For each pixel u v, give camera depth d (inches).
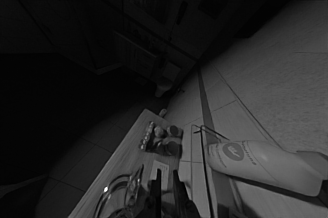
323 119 6.94
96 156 34.14
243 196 7.80
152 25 55.44
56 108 39.79
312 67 8.90
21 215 24.10
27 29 49.61
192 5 44.43
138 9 53.27
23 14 47.23
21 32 48.77
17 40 48.96
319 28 10.45
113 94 57.05
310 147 6.72
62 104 41.69
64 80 49.78
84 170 30.90
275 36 14.27
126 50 57.31
